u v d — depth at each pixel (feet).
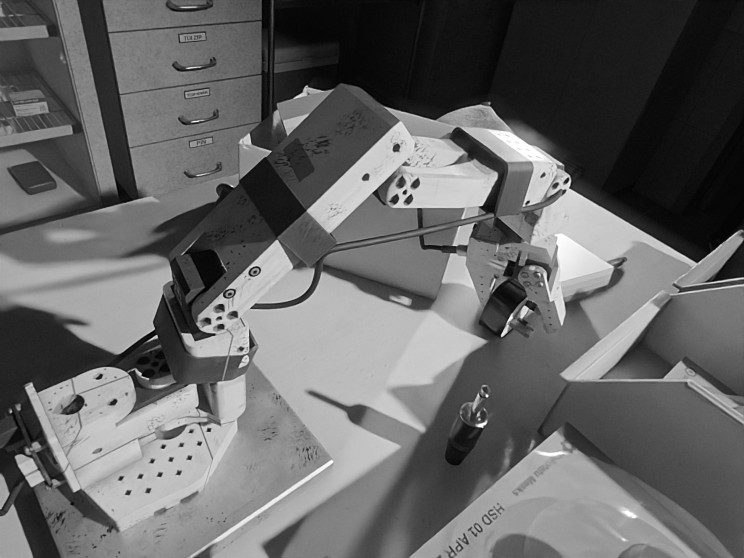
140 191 5.988
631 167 8.124
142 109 5.448
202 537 0.994
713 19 6.772
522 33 7.963
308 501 1.134
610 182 7.902
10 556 0.977
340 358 1.445
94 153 5.170
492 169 1.028
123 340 1.386
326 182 0.816
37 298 1.451
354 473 1.198
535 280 1.344
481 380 1.458
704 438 1.009
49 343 1.345
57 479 0.914
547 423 1.316
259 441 1.159
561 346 1.604
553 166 1.093
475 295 1.726
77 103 4.815
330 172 0.821
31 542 1.000
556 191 1.152
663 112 7.604
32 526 1.021
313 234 0.836
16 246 1.592
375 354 1.474
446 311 1.648
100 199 5.510
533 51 7.928
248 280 0.842
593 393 1.173
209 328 0.866
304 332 1.498
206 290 0.862
